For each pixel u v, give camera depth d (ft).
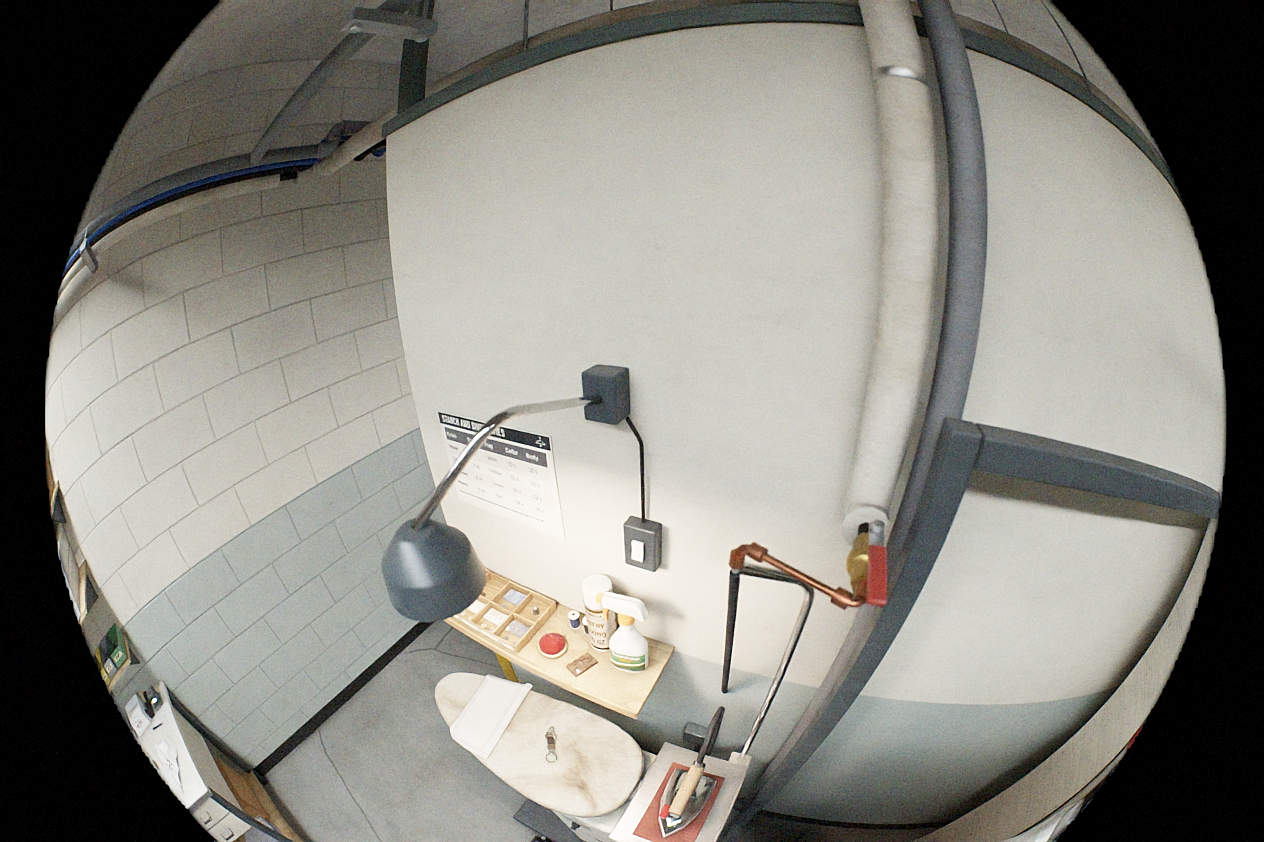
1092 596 1.230
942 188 1.169
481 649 7.029
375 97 4.251
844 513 1.648
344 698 5.271
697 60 1.362
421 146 2.162
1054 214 0.914
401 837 3.146
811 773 2.995
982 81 0.821
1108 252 0.783
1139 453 0.915
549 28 4.267
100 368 1.442
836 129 1.273
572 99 1.671
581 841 3.628
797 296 1.648
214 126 2.046
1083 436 1.144
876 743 2.452
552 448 2.611
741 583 2.378
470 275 2.384
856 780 2.785
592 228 1.930
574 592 3.154
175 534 2.751
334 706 5.022
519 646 2.814
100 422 1.514
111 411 1.719
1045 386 1.211
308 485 4.918
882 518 1.529
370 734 4.824
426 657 6.677
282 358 4.292
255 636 3.822
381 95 4.328
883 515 1.523
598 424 2.381
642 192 1.751
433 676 6.293
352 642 5.630
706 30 1.270
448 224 2.310
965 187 0.951
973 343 1.156
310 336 4.654
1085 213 0.798
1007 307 1.209
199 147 1.990
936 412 1.321
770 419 1.920
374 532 6.145
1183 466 0.618
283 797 2.794
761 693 2.731
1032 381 1.243
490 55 2.200
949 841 1.780
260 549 4.113
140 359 2.144
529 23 4.006
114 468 1.777
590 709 4.104
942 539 1.218
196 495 3.138
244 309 3.579
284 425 4.464
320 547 5.135
